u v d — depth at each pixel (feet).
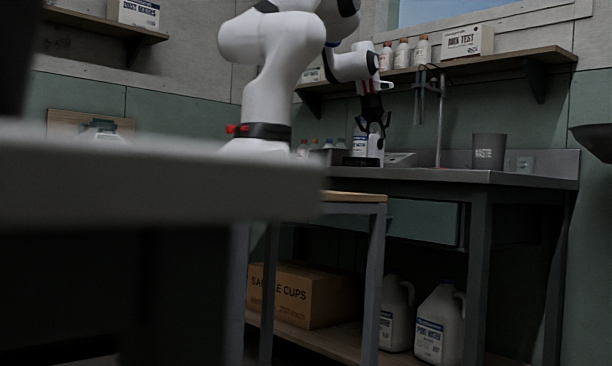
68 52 7.516
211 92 9.168
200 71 8.998
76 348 7.398
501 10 6.122
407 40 6.857
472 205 4.340
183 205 0.609
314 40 3.470
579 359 5.383
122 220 0.565
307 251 8.600
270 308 4.563
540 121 5.770
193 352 0.741
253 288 7.288
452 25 6.616
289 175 0.718
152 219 0.587
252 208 0.677
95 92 7.804
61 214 0.518
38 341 0.625
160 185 0.588
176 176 0.601
